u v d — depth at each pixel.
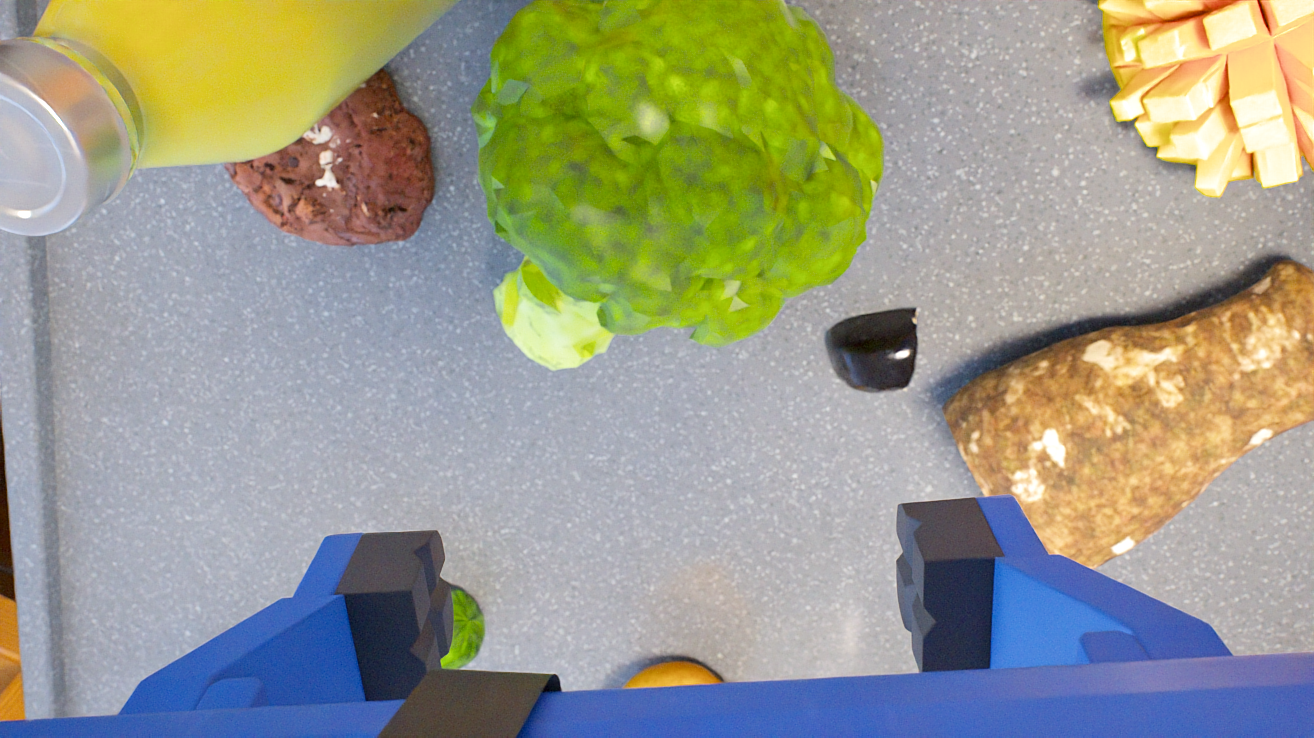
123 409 0.589
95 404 0.591
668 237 0.326
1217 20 0.347
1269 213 0.428
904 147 0.439
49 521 0.636
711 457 0.538
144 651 0.699
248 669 0.126
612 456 0.549
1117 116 0.382
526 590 0.610
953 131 0.432
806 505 0.544
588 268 0.325
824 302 0.482
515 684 0.104
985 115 0.427
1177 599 0.535
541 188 0.320
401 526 0.600
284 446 0.583
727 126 0.328
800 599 0.578
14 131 0.233
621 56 0.325
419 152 0.466
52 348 0.575
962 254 0.459
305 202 0.477
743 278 0.342
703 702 0.100
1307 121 0.375
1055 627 0.128
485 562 0.604
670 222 0.326
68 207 0.240
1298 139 0.389
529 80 0.335
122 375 0.576
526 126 0.331
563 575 0.599
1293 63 0.355
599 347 0.460
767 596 0.581
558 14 0.339
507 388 0.537
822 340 0.493
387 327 0.530
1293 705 0.094
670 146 0.323
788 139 0.334
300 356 0.549
